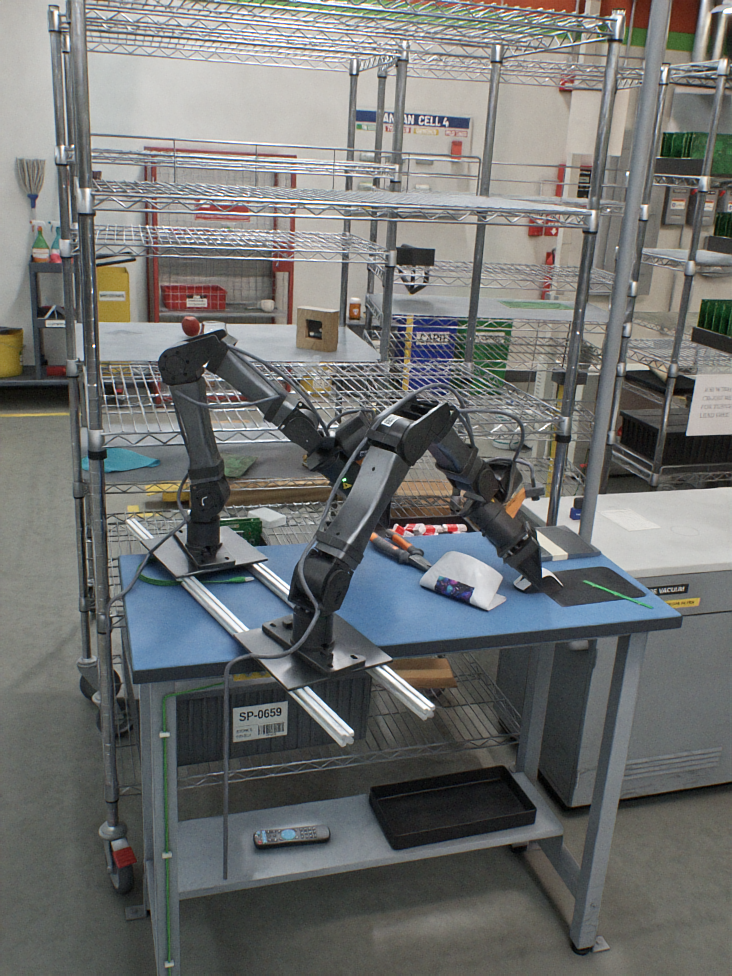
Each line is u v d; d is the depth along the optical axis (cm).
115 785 181.1
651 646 234.2
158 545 176.0
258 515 248.1
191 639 156.3
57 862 225.0
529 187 700.1
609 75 188.9
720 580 233.3
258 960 201.0
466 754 275.0
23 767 258.3
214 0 190.5
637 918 218.2
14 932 204.5
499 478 177.3
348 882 224.0
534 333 742.0
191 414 172.8
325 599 144.3
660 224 741.3
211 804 247.9
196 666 149.4
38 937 203.6
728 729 251.9
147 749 195.8
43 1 571.9
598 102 315.1
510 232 707.8
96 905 213.0
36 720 279.4
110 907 212.7
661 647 235.2
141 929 207.2
